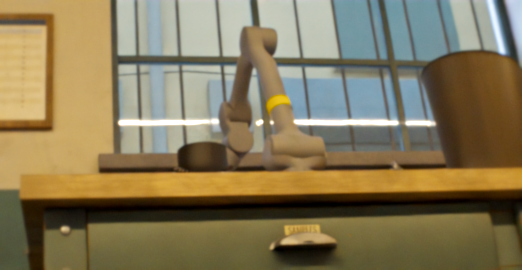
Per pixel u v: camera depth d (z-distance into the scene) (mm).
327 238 1435
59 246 1368
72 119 2225
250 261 1420
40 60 2254
